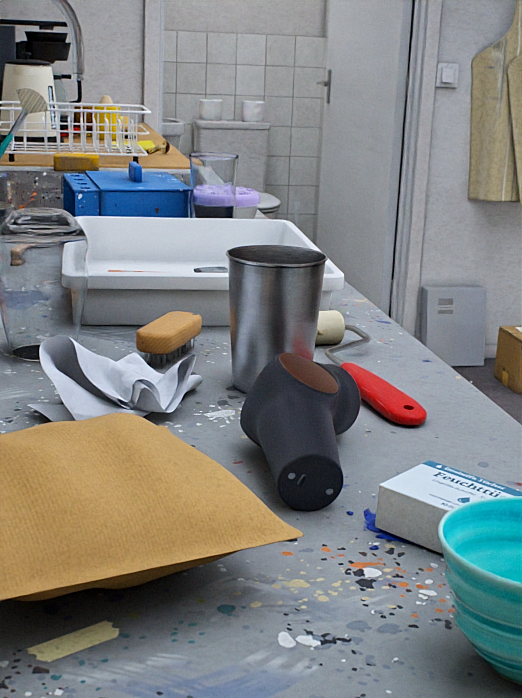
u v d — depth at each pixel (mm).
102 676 523
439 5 3937
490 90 4033
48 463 574
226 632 567
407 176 4155
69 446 604
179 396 879
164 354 1005
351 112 4662
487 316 4336
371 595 611
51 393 929
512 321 4364
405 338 1151
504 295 4325
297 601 601
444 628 580
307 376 780
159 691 513
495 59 4003
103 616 577
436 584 627
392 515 679
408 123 4101
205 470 620
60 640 552
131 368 943
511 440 864
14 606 584
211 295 1152
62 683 517
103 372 878
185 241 1480
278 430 734
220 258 1491
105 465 595
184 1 5422
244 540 579
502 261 4282
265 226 1492
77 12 3718
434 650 558
